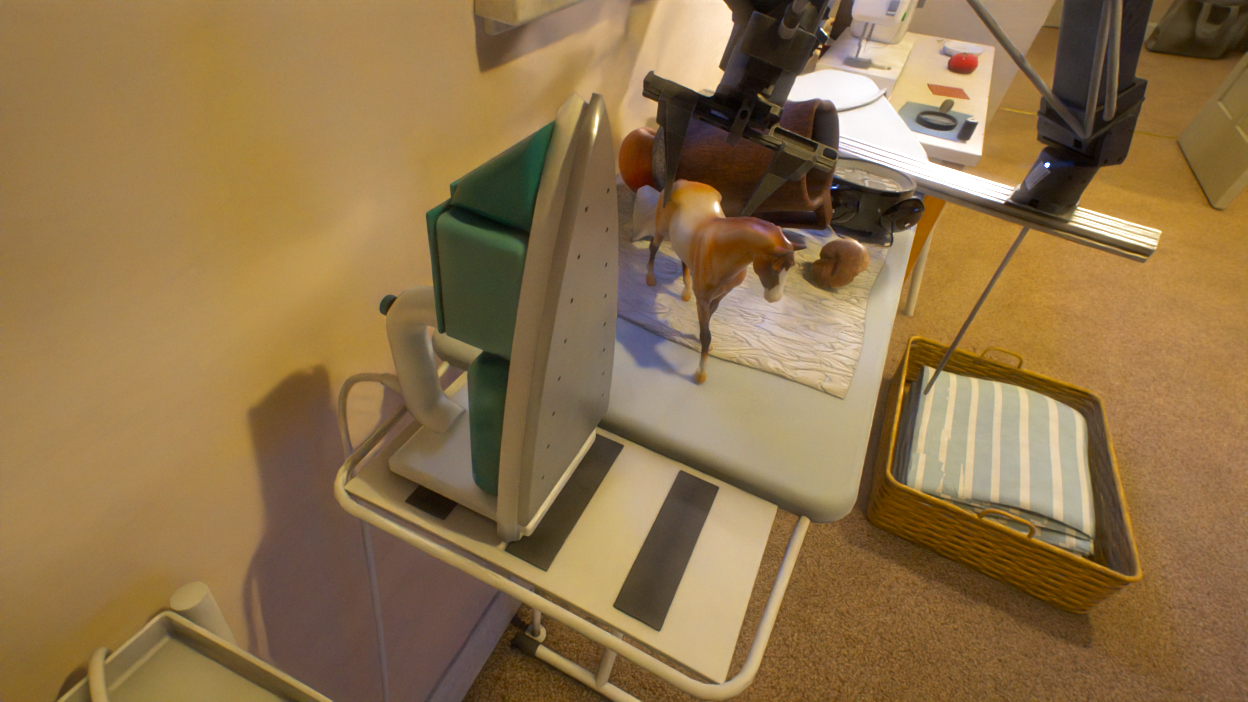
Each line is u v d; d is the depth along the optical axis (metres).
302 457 0.555
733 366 0.566
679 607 0.408
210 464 0.471
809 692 1.229
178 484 0.454
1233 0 5.203
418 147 0.548
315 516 0.602
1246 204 3.190
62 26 0.314
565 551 0.428
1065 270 2.574
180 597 0.448
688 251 0.520
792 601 1.360
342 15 0.439
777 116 0.509
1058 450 1.528
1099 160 0.757
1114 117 0.733
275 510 0.550
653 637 0.392
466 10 0.547
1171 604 1.485
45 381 0.358
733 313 0.626
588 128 0.287
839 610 1.359
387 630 0.824
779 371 0.566
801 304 0.651
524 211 0.312
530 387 0.342
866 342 0.615
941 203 1.469
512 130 0.673
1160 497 1.719
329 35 0.435
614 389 0.526
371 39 0.467
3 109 0.306
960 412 1.644
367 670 0.815
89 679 0.405
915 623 1.361
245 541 0.533
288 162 0.438
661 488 0.476
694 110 0.534
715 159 0.655
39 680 0.426
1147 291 2.507
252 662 0.420
